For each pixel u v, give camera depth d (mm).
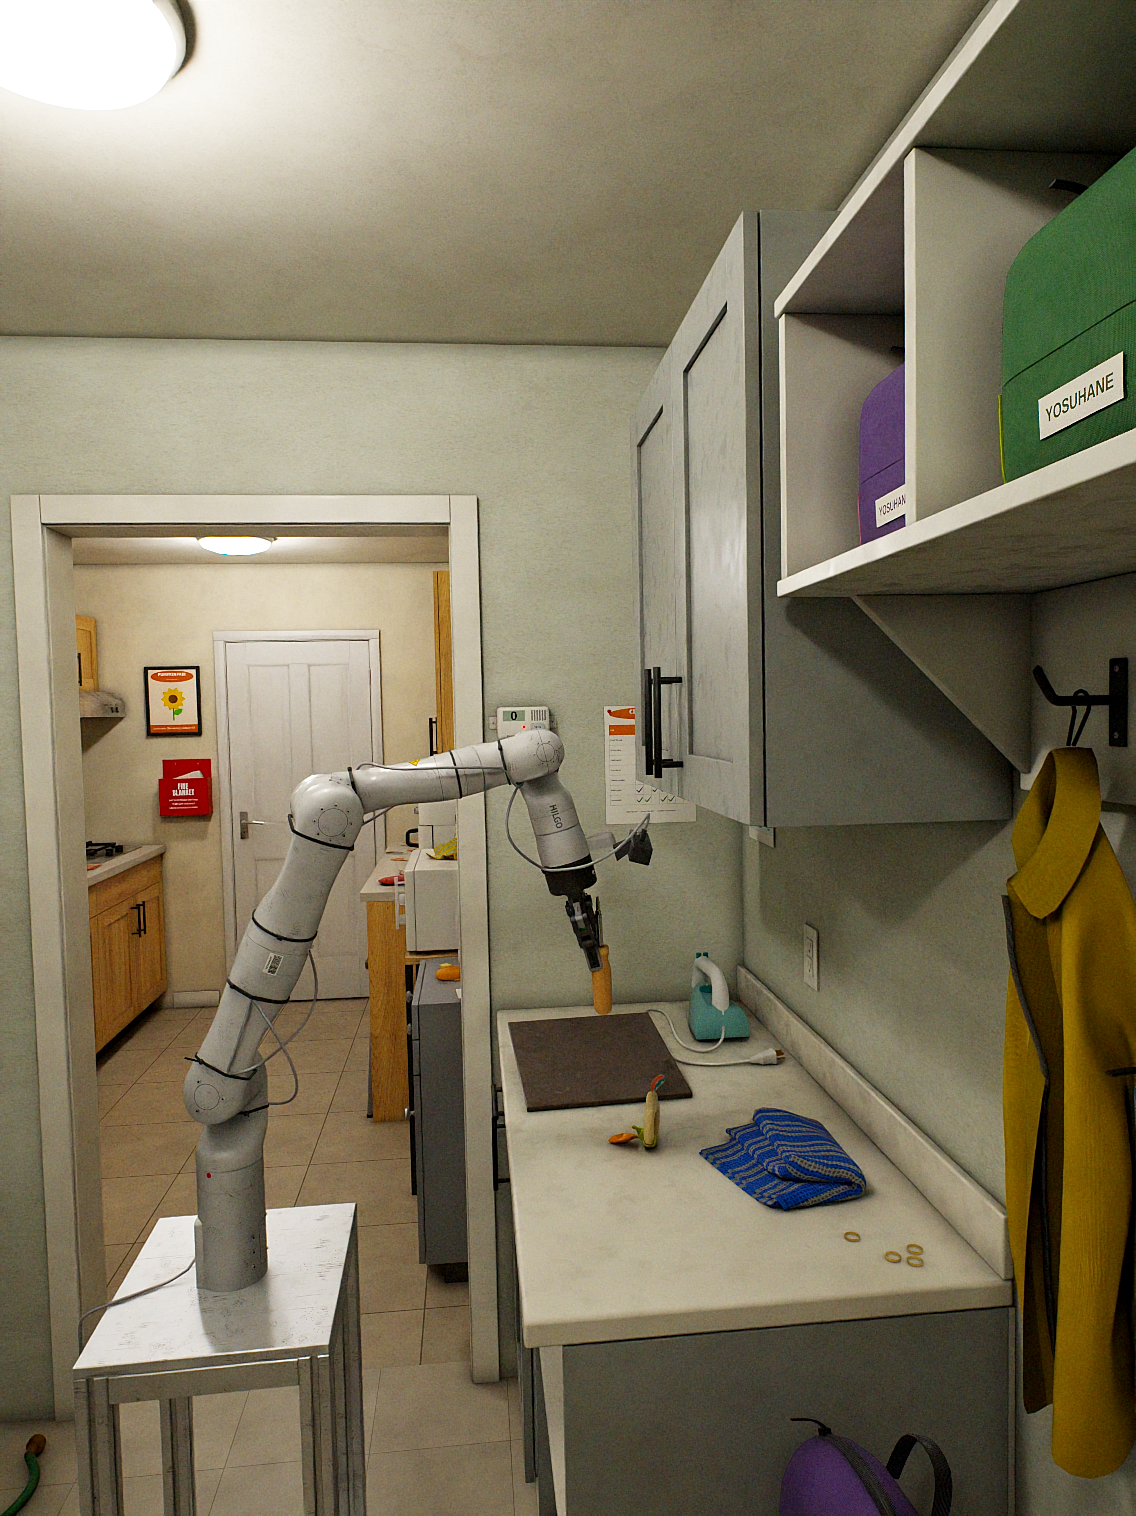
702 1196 1387
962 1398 1170
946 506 743
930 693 1132
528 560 2238
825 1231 1288
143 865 5007
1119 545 752
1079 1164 876
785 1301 1142
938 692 1133
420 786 1371
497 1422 2176
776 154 1471
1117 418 561
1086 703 920
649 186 1553
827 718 1121
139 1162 3491
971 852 1250
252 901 5368
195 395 2145
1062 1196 906
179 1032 4930
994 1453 1178
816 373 1036
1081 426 596
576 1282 1185
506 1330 2320
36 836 2142
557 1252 1251
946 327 737
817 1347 1148
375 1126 3754
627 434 2248
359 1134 3686
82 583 5195
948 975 1320
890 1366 1159
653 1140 1530
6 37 1088
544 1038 1937
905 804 1136
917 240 731
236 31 1183
